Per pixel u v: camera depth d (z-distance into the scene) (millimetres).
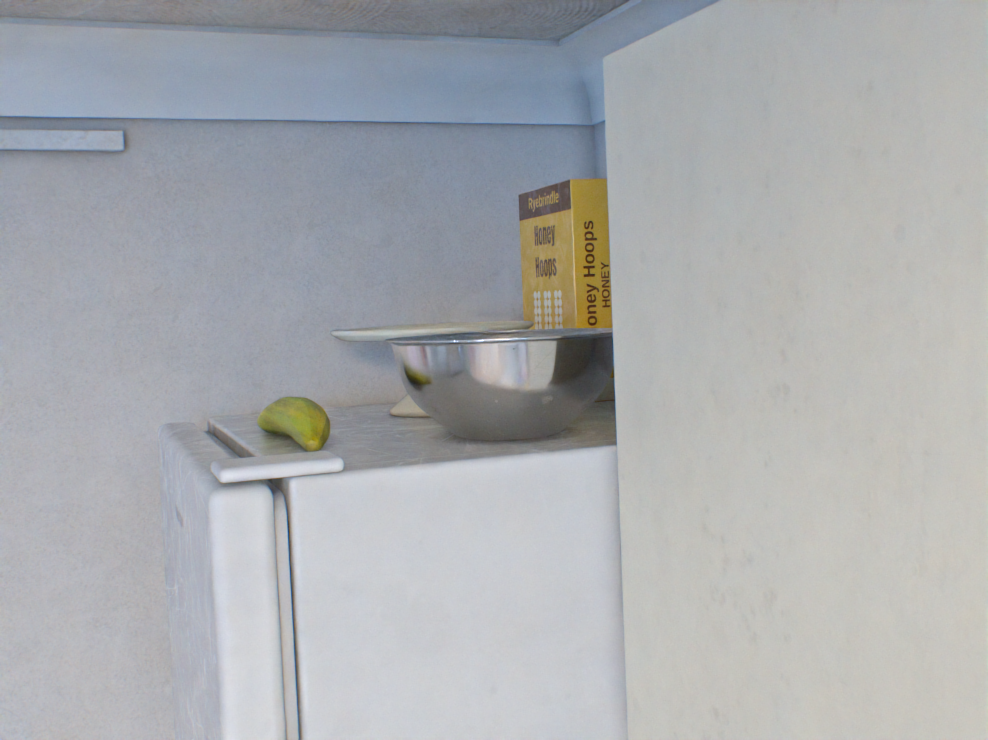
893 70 632
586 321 1414
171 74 1463
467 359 1016
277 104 1526
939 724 629
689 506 874
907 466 641
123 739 1496
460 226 1636
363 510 926
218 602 891
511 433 1064
